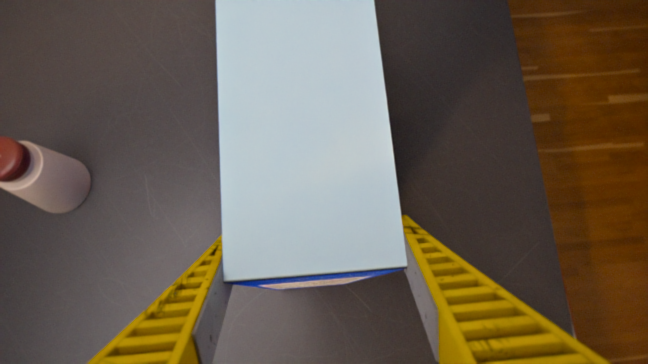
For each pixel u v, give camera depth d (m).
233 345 0.459
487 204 0.503
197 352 0.138
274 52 0.199
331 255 0.178
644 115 1.460
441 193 0.505
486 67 0.545
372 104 0.194
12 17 0.544
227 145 0.188
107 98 0.522
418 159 0.514
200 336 0.140
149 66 0.533
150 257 0.478
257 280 0.174
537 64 1.495
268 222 0.180
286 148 0.188
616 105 1.466
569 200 1.382
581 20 1.541
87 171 0.495
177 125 0.516
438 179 0.509
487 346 0.116
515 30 1.524
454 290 0.141
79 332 0.458
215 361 0.455
